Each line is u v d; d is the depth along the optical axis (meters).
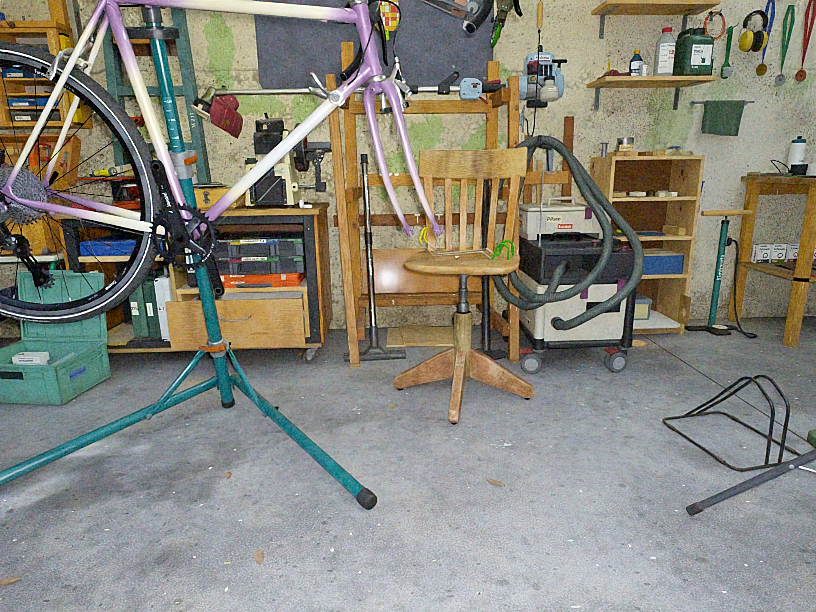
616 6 2.530
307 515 1.403
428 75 2.704
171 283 2.350
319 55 2.655
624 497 1.462
